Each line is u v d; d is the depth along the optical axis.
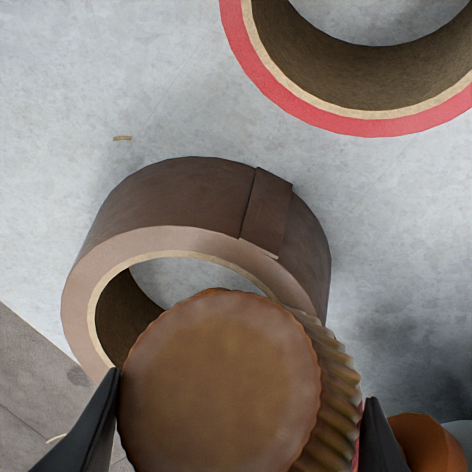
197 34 0.345
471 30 0.304
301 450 0.223
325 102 0.299
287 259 0.345
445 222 0.376
